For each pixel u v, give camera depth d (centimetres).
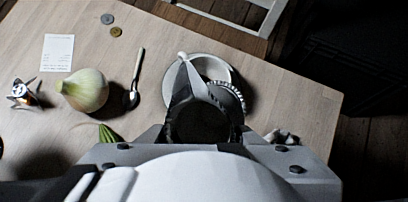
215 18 110.2
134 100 62.8
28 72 63.3
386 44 115.0
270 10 97.6
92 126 60.7
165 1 108.9
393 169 142.6
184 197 7.8
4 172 56.2
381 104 153.9
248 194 8.2
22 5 68.6
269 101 66.3
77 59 65.3
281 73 68.9
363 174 140.4
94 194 9.1
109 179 9.9
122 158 16.1
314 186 13.9
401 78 113.6
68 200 9.3
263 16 165.5
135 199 8.4
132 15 70.4
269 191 8.9
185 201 7.6
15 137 58.5
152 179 9.3
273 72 68.8
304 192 14.0
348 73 123.4
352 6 119.7
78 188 10.1
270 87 67.5
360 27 116.5
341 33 114.7
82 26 68.2
